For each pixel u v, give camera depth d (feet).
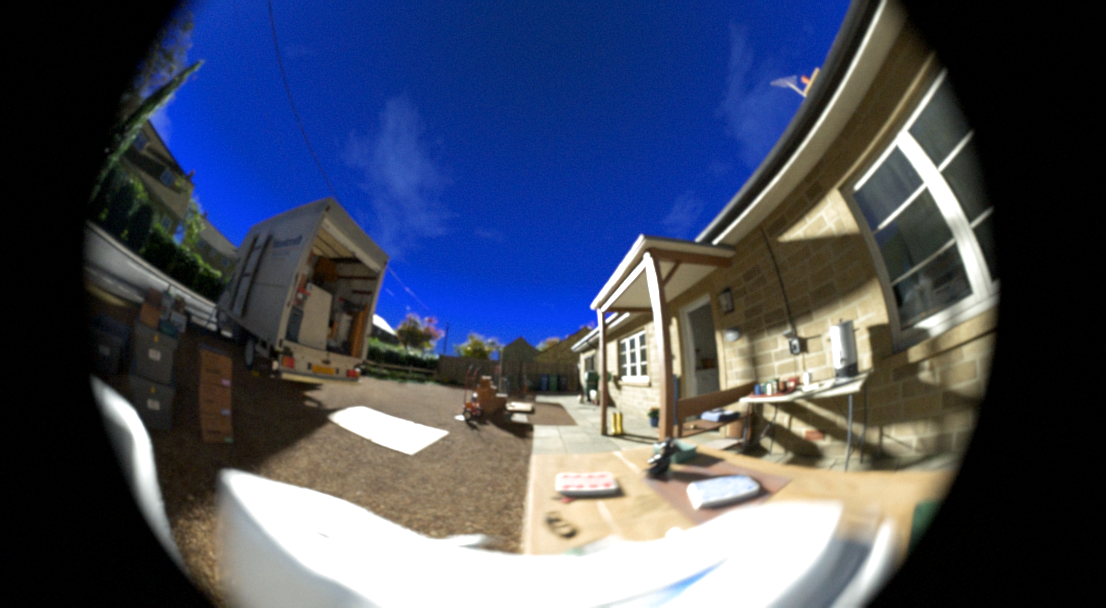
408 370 39.149
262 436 1.785
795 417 2.836
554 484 1.498
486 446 8.113
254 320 5.403
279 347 5.254
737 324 6.521
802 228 3.440
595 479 1.482
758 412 4.463
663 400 5.246
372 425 7.084
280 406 4.051
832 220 2.240
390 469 4.120
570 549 0.620
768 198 4.227
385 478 3.547
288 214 8.258
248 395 2.821
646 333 14.868
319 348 8.541
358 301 13.395
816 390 1.895
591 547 0.199
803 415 2.564
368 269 14.438
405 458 5.159
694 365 10.032
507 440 9.313
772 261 4.853
